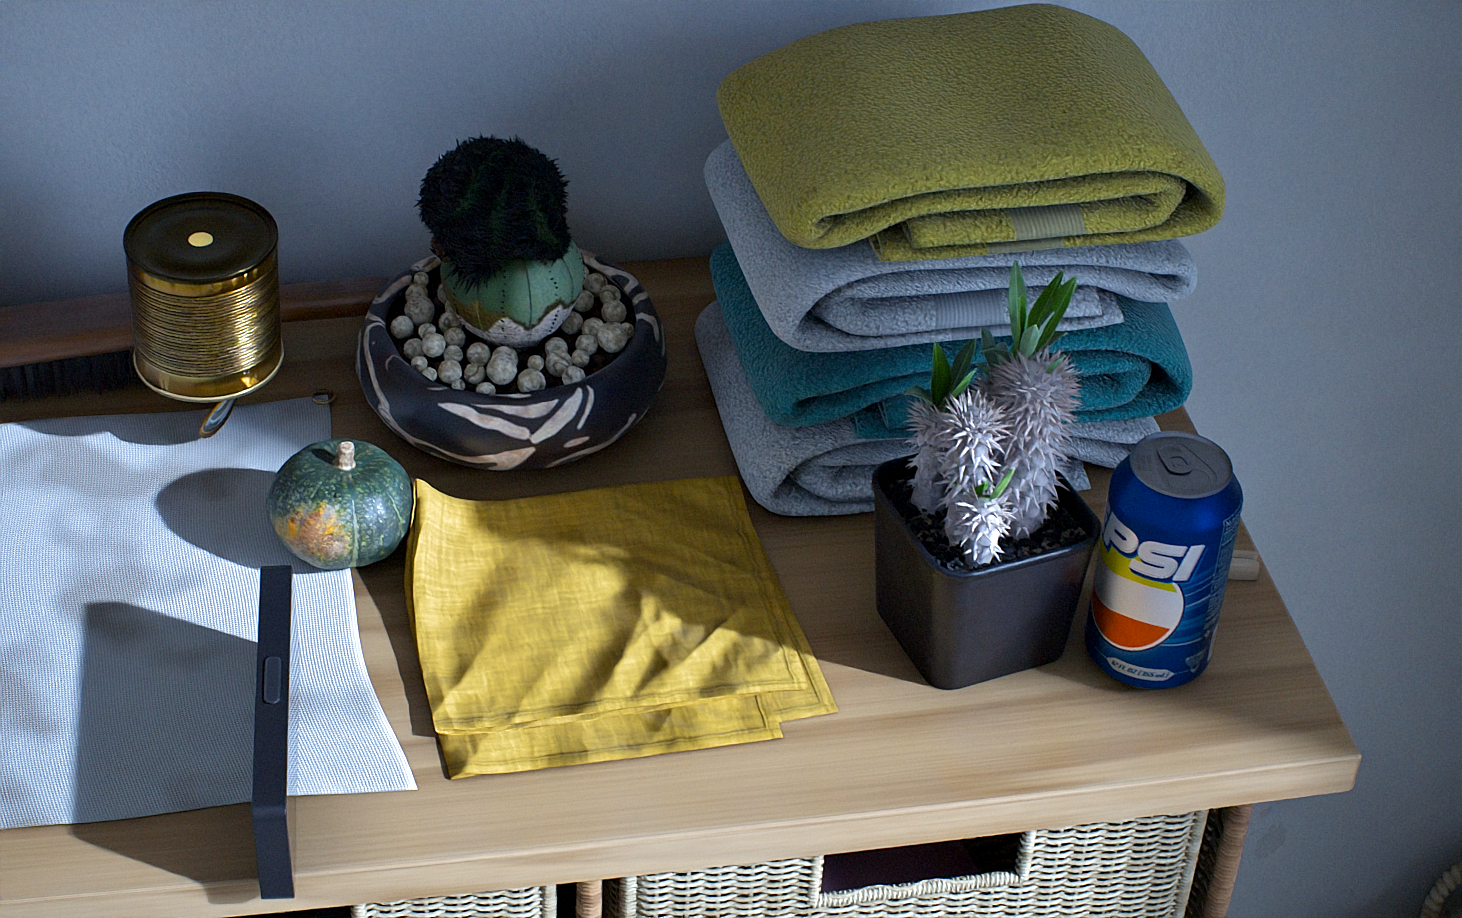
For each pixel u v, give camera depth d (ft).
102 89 4.712
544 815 3.999
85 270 4.941
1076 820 4.117
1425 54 5.179
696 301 5.039
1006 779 4.090
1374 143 5.294
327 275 5.048
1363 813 6.586
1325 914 6.813
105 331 4.685
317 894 3.919
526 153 4.444
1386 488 5.897
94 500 4.526
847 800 4.045
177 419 4.704
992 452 4.121
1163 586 4.087
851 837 4.046
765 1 4.849
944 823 4.065
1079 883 4.428
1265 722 4.204
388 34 4.751
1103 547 4.151
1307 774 4.152
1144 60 4.559
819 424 4.504
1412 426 5.794
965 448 4.003
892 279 4.311
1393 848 6.697
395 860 3.917
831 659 4.287
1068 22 4.525
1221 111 5.180
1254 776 4.131
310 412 4.733
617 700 4.176
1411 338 5.635
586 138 4.964
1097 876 4.431
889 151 4.219
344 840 3.944
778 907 4.334
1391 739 6.431
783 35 4.901
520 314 4.496
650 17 4.827
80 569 4.387
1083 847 4.375
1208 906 4.528
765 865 4.267
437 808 4.002
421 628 4.265
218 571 4.394
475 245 4.414
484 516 4.492
